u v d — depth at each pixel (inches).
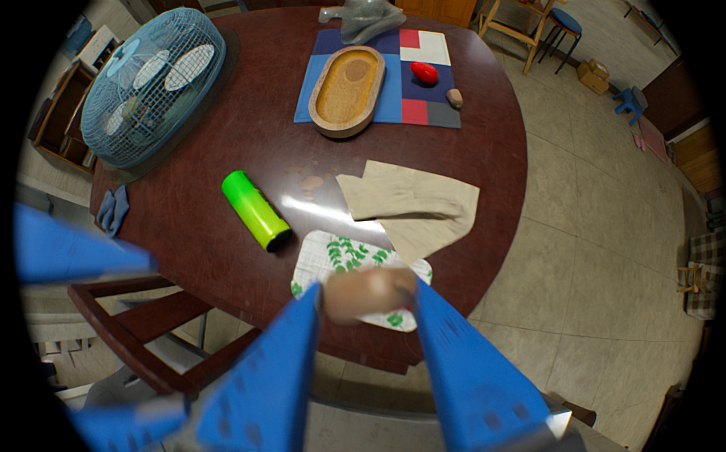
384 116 17.50
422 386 39.88
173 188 17.01
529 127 50.72
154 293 44.19
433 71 16.71
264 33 20.78
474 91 18.14
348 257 15.47
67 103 25.81
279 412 2.08
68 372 35.58
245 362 2.72
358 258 15.44
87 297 9.92
